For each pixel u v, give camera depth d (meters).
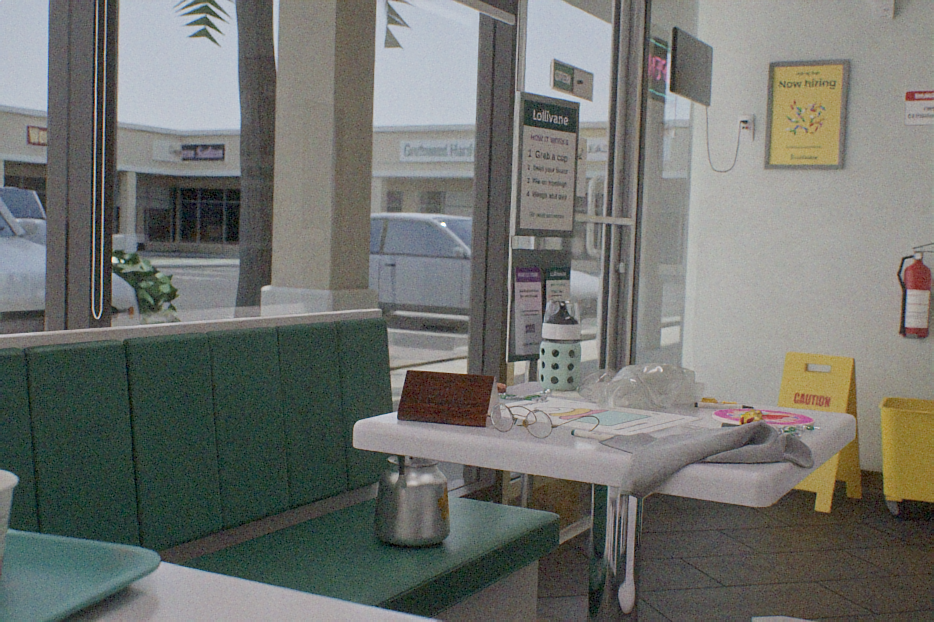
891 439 4.226
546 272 2.809
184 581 0.812
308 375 2.281
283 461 2.194
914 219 4.612
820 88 4.766
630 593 1.636
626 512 1.623
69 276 1.922
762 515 4.251
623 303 4.189
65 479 1.727
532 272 2.763
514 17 3.161
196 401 1.990
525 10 3.163
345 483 2.371
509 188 3.255
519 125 2.679
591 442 1.432
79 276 1.910
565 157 2.827
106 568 0.817
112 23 1.907
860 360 4.739
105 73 1.836
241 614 0.746
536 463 1.400
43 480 1.693
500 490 3.326
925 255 4.597
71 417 1.745
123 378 1.844
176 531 1.928
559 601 3.157
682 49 4.424
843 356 4.773
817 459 1.493
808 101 4.792
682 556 3.656
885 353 4.689
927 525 4.179
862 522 4.193
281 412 2.199
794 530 4.041
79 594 0.766
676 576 3.432
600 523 1.635
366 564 1.940
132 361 1.867
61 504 1.718
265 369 2.164
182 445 1.953
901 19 4.605
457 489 3.191
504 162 3.235
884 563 3.650
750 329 4.964
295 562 1.938
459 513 2.320
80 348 1.770
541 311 2.786
